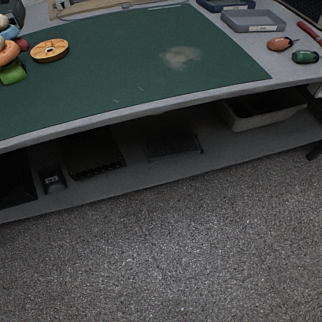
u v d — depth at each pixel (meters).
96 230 1.159
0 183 1.035
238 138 1.132
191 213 1.196
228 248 1.113
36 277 1.042
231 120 1.070
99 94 0.448
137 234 1.151
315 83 0.543
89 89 0.455
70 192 1.020
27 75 0.482
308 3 0.542
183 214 1.194
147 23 0.562
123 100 0.440
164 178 1.046
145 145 1.063
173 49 0.507
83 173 1.001
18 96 0.454
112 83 0.461
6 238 1.129
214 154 1.095
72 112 0.430
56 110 0.433
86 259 1.093
